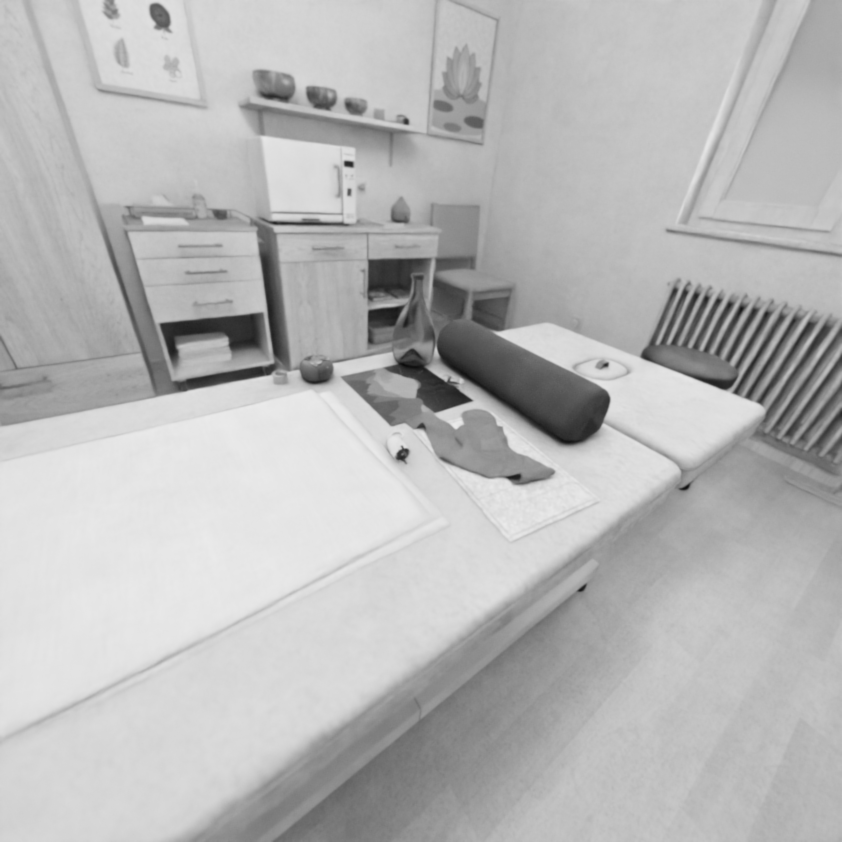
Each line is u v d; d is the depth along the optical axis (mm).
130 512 511
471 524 546
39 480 547
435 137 2428
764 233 1780
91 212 1376
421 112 2307
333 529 512
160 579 433
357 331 2286
